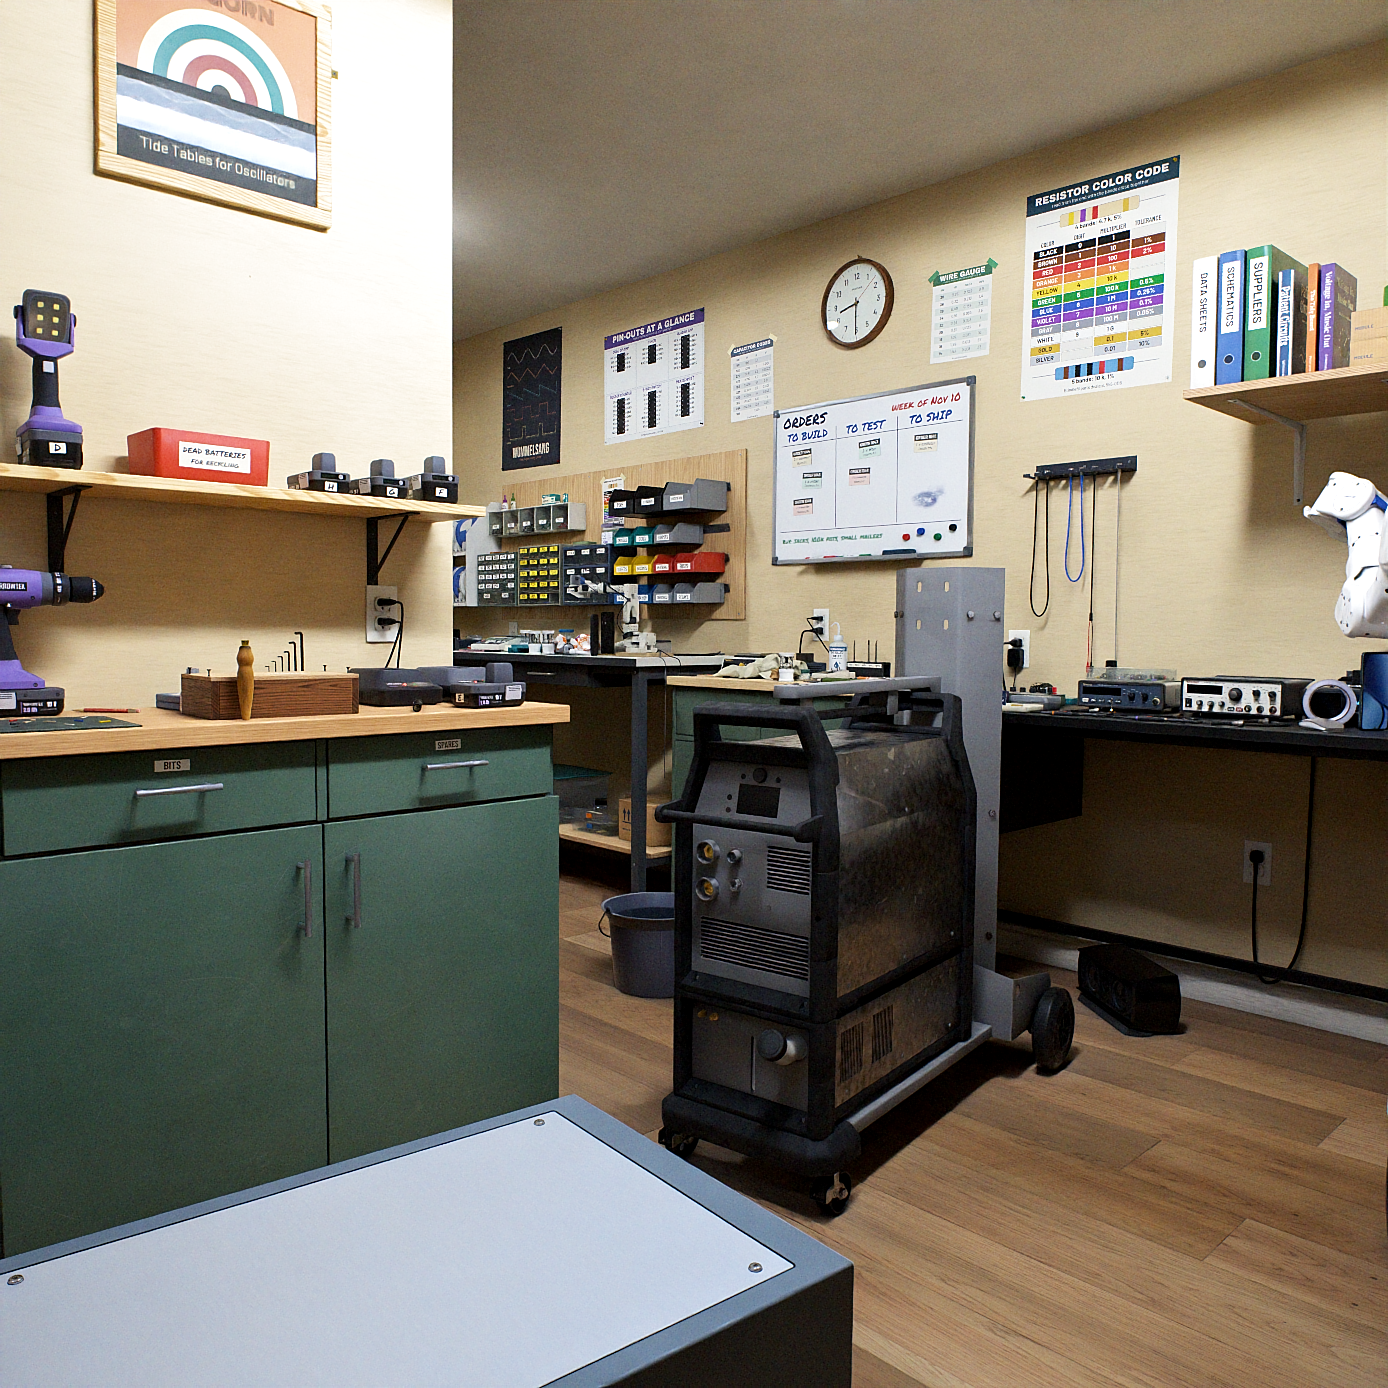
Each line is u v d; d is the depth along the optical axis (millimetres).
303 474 2015
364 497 2021
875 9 2568
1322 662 2804
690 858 2068
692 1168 1100
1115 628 3146
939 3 2539
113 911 1572
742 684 3584
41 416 1723
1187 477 3033
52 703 1754
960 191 3511
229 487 1853
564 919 3857
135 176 1896
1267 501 2886
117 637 1930
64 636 1872
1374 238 2684
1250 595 2925
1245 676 2786
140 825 1594
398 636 2219
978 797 2519
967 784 2333
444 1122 1966
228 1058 1695
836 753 1974
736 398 4243
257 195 2041
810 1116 1898
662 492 4263
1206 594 3008
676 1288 898
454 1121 1980
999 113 3085
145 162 1912
